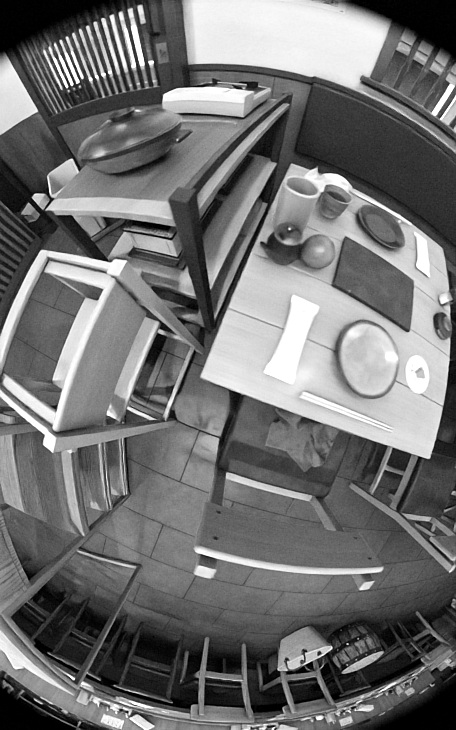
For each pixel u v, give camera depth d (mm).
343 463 1048
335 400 390
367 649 493
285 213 362
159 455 1054
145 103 490
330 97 318
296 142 619
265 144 707
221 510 398
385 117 289
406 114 228
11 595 157
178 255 630
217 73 333
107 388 430
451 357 1021
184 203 276
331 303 411
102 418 445
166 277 669
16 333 1127
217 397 1086
